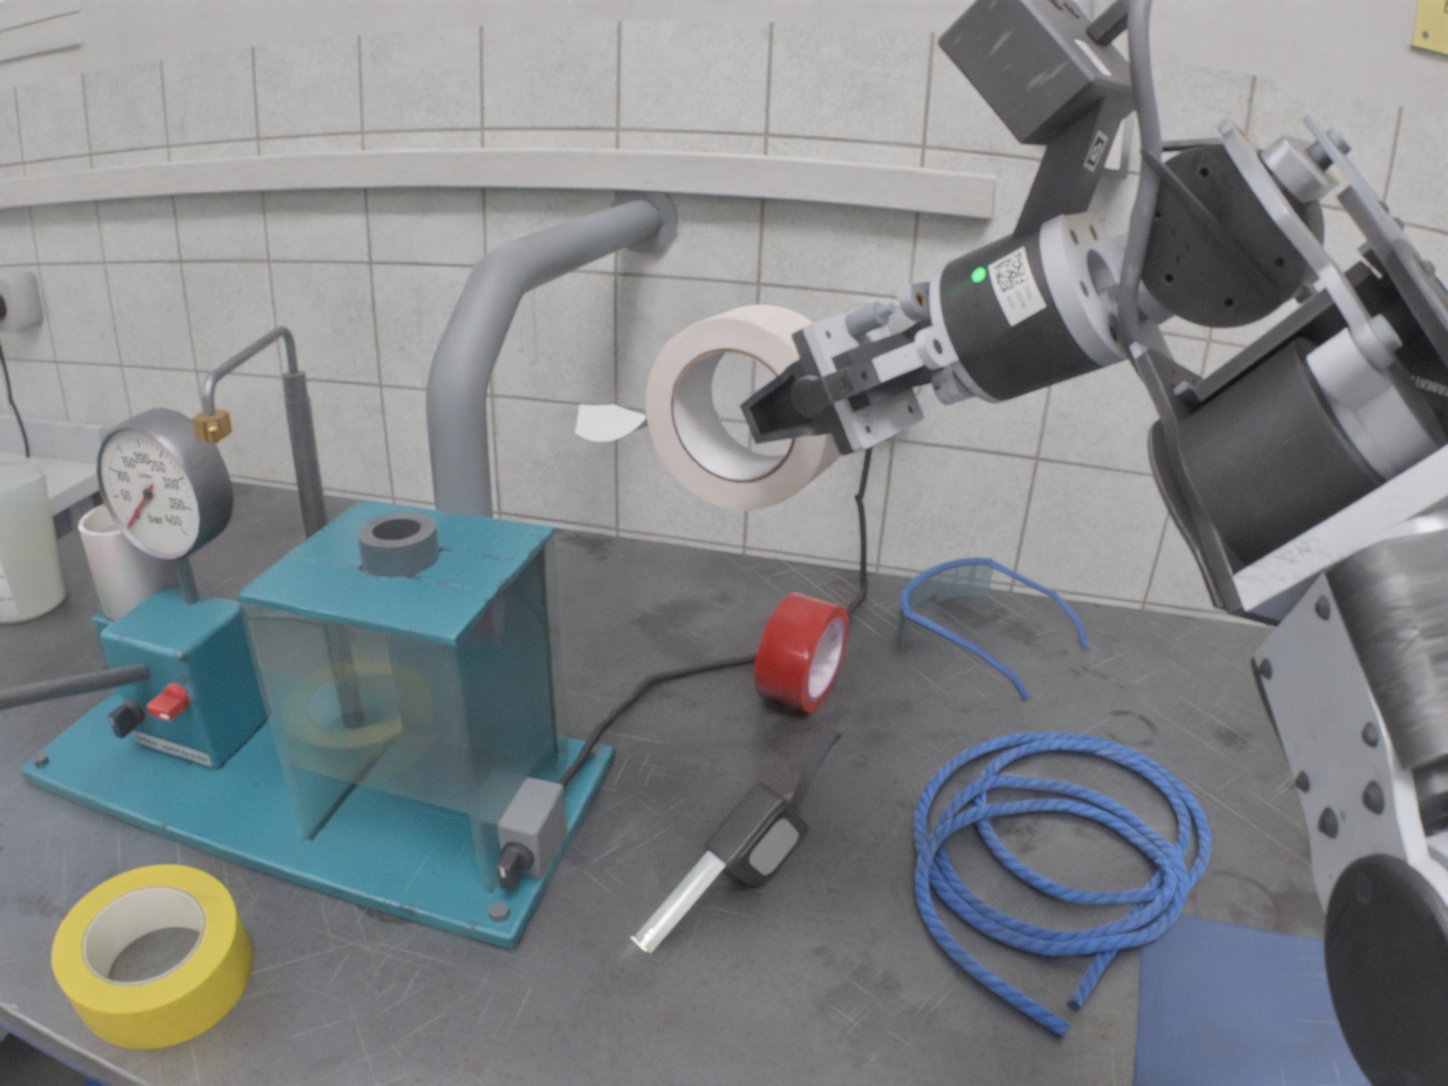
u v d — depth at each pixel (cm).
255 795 62.6
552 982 52.2
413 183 91.6
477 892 56.5
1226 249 24.1
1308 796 19.1
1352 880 16.7
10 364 119.9
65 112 98.9
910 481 96.9
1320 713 18.3
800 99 82.2
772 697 76.2
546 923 56.3
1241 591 21.5
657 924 55.5
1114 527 93.7
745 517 103.2
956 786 69.8
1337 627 17.3
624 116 86.4
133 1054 43.5
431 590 51.6
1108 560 95.5
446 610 49.8
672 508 104.7
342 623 48.9
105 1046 43.5
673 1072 47.0
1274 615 21.8
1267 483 21.3
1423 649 15.5
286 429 112.4
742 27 80.2
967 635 89.8
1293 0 67.4
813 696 76.8
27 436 121.7
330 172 92.9
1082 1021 50.0
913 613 84.9
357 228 97.9
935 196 81.2
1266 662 20.7
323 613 49.0
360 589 51.3
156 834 59.5
